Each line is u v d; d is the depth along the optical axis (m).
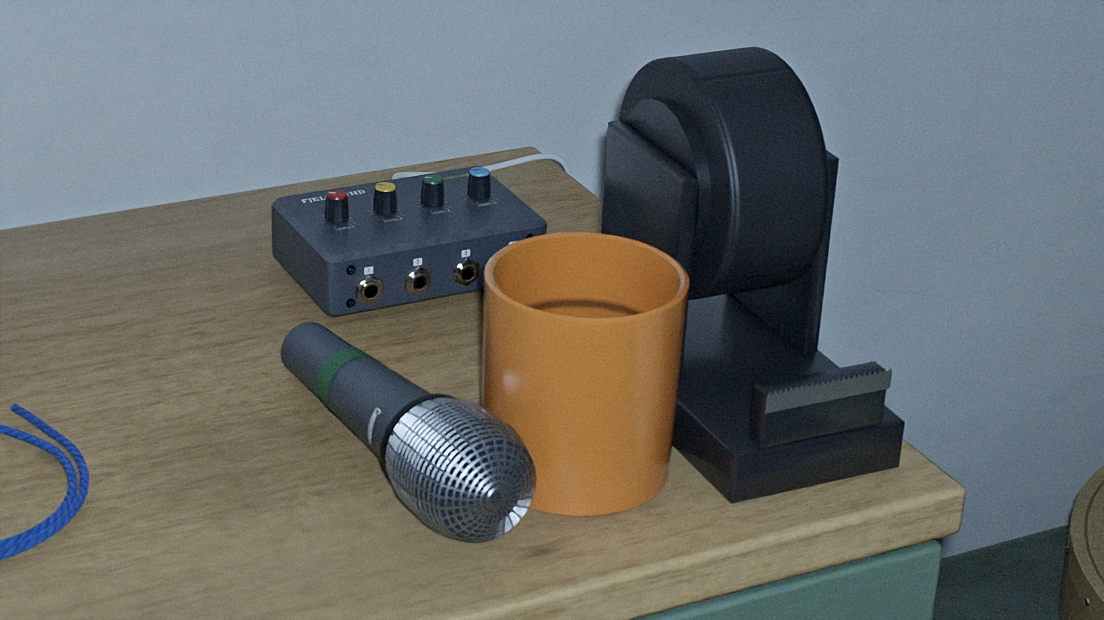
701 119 0.944
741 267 0.953
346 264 1.053
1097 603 1.373
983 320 1.521
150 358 1.028
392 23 1.216
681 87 0.956
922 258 1.471
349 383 0.956
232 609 0.855
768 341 1.018
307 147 1.224
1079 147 1.495
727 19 1.318
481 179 1.109
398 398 0.929
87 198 1.176
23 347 1.032
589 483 0.911
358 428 0.944
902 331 1.490
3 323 1.051
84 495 0.913
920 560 0.968
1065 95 1.469
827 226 0.981
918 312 1.490
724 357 1.003
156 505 0.918
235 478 0.939
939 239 1.471
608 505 0.919
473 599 0.869
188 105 1.180
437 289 1.083
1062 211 1.512
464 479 0.876
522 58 1.264
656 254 0.935
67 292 1.083
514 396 0.904
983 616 1.451
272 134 1.211
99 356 1.027
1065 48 1.451
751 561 0.918
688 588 0.908
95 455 0.950
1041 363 1.565
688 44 1.312
